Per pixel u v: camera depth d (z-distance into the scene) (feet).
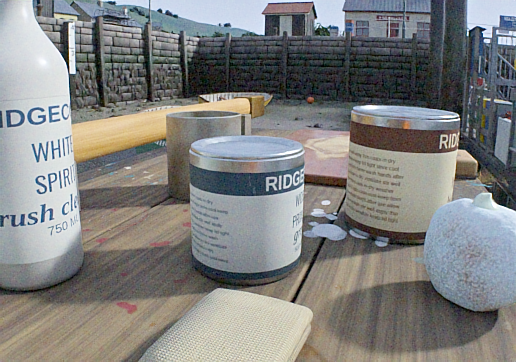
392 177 1.170
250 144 1.082
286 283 0.983
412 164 1.143
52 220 0.887
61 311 0.820
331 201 1.634
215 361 0.590
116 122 1.785
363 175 1.239
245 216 0.924
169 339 0.636
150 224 1.357
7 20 0.800
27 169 0.826
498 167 14.553
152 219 1.404
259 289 0.954
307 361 0.697
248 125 3.071
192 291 0.938
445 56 21.109
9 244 0.839
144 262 1.078
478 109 19.891
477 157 18.111
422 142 1.126
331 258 1.121
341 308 0.870
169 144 1.615
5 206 0.820
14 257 0.848
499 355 0.672
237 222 0.928
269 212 0.933
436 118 1.117
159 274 1.014
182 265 1.069
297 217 1.002
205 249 0.982
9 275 0.858
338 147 2.571
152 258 1.104
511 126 13.720
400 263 1.083
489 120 16.718
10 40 0.786
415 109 1.404
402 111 1.340
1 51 0.768
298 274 1.029
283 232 0.966
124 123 1.834
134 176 1.985
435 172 1.152
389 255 1.135
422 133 1.120
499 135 16.040
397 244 1.211
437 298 0.895
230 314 0.719
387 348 0.725
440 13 30.815
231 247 0.945
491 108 16.579
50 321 0.779
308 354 0.717
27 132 0.813
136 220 1.390
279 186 0.931
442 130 1.126
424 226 1.186
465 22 20.246
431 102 32.666
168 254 1.132
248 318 0.708
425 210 1.174
